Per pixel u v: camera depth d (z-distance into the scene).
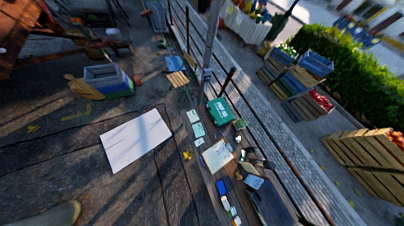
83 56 2.034
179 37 2.848
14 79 1.570
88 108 1.573
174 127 1.689
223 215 0.723
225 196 0.759
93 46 1.452
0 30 0.994
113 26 2.654
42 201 1.046
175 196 1.266
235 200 0.780
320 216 1.371
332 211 1.430
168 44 2.791
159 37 2.857
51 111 1.456
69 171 1.192
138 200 1.186
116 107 1.664
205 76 1.060
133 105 1.737
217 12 0.616
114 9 3.117
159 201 1.216
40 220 0.816
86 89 1.422
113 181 1.223
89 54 1.911
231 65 2.682
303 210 1.366
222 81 2.308
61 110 1.487
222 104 1.092
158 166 1.384
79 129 1.415
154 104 1.823
